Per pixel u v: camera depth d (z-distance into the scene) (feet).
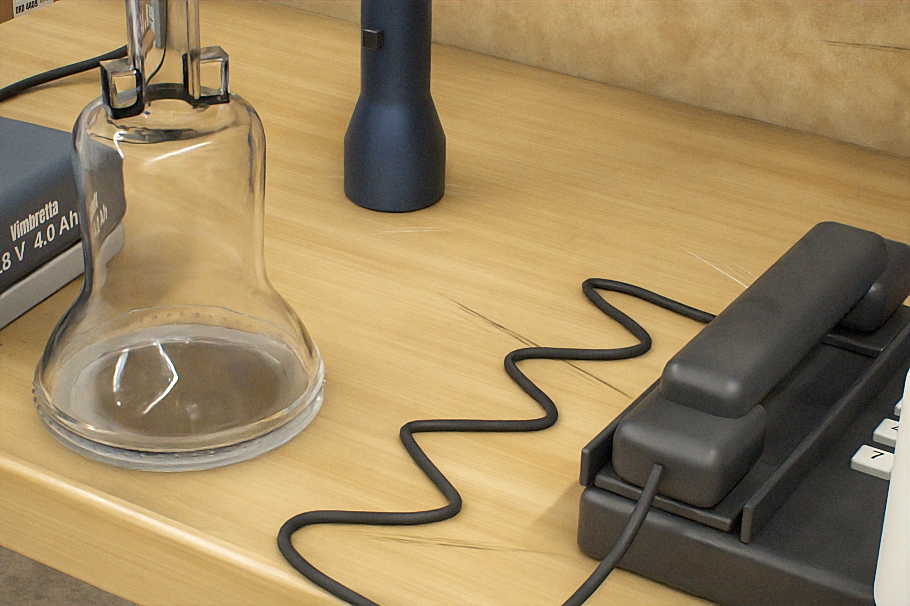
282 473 2.520
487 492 2.492
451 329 2.870
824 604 2.196
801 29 3.497
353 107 3.614
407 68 3.125
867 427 2.465
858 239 2.585
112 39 3.897
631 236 3.160
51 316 2.877
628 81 3.734
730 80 3.615
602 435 2.334
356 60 3.827
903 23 3.389
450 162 3.403
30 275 2.869
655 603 2.293
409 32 3.097
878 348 2.610
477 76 3.767
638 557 2.316
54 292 2.933
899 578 1.913
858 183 3.366
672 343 2.849
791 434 2.446
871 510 2.300
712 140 3.517
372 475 2.520
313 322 2.879
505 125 3.555
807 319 2.407
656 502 2.285
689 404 2.291
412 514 2.417
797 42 3.511
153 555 2.434
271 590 2.340
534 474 2.531
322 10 4.064
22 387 2.695
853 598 2.173
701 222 3.213
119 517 2.442
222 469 2.524
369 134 3.170
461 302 2.946
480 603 2.285
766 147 3.494
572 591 2.310
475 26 3.873
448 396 2.701
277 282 2.989
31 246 2.832
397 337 2.845
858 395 2.455
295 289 2.970
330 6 4.048
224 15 4.036
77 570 2.530
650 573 2.316
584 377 2.756
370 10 3.093
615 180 3.353
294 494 2.477
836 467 2.381
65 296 2.933
